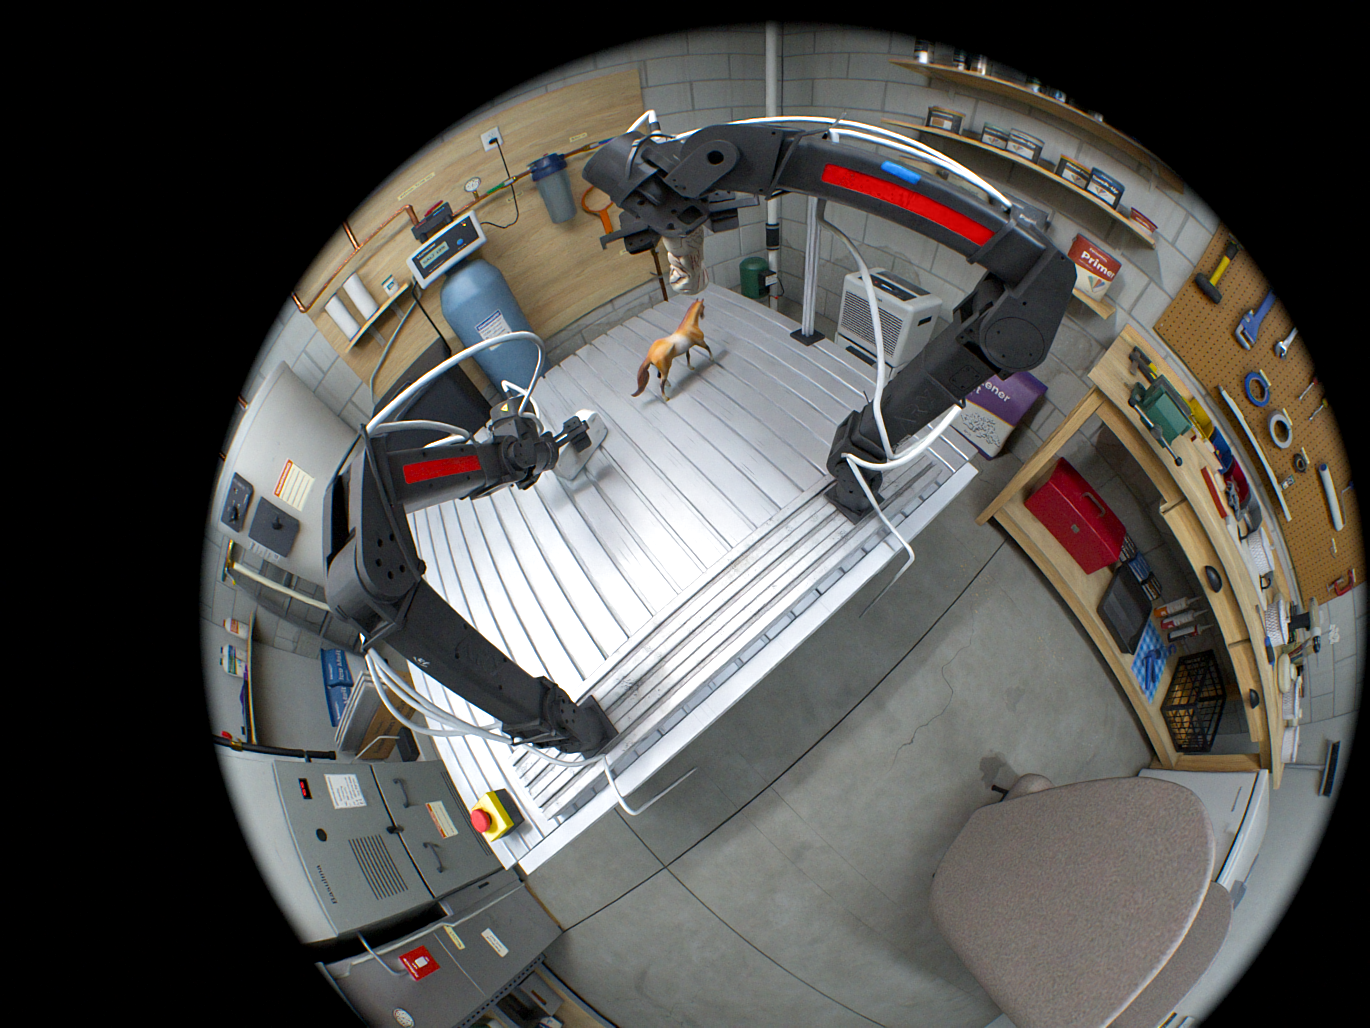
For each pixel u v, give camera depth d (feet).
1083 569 3.732
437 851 2.116
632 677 1.555
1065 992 0.741
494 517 1.914
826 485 1.796
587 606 1.769
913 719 3.931
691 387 2.142
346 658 3.249
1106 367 1.715
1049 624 4.209
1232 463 1.424
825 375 2.173
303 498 0.943
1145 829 1.138
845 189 0.389
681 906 3.336
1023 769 3.745
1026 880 1.815
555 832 1.475
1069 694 3.968
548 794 1.402
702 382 2.153
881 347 0.859
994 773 3.748
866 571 1.834
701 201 0.486
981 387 3.884
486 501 1.949
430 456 0.622
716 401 2.103
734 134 0.257
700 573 1.814
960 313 0.700
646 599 1.821
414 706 0.697
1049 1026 0.593
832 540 1.719
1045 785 2.699
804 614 1.777
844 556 1.702
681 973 3.035
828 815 3.667
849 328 4.182
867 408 1.206
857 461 1.242
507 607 1.764
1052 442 2.710
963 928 1.944
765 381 2.151
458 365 2.586
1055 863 1.687
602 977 2.902
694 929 3.251
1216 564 1.559
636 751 1.629
